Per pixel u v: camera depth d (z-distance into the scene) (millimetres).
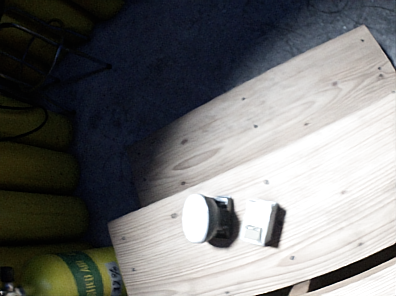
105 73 1441
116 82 1390
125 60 1388
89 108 1454
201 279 621
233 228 608
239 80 1087
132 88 1332
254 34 1086
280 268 548
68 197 1299
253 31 1090
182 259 651
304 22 996
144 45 1345
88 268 665
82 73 1538
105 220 1288
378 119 500
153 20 1349
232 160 823
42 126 1219
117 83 1385
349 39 709
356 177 508
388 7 838
